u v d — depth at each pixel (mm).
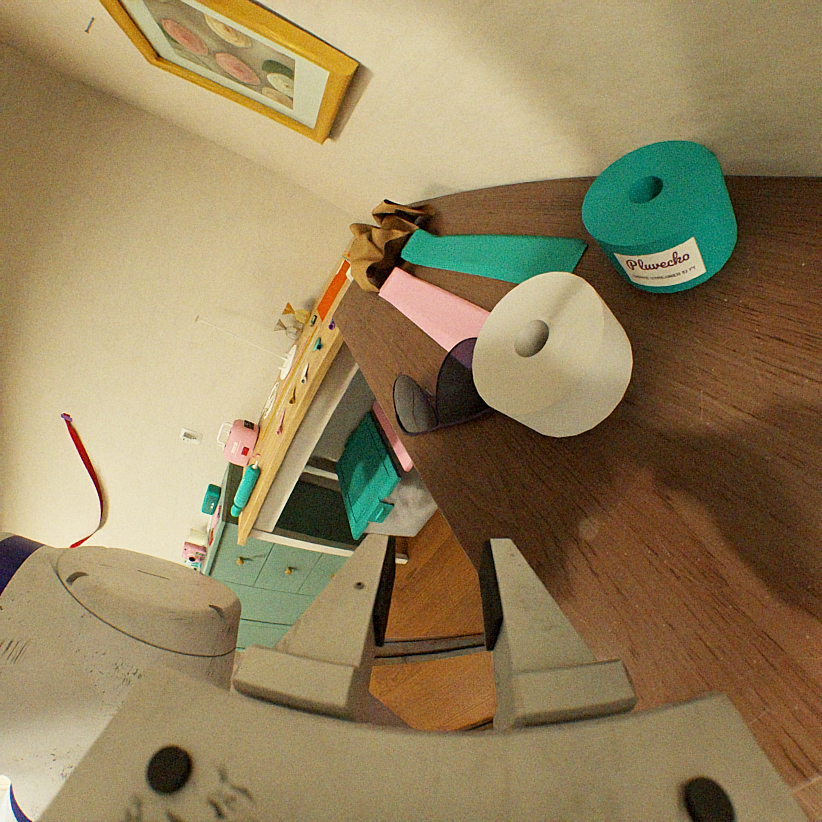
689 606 96
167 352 1240
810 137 79
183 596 183
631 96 139
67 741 84
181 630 150
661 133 151
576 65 141
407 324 422
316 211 1211
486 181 408
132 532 1541
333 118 389
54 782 75
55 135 644
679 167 118
